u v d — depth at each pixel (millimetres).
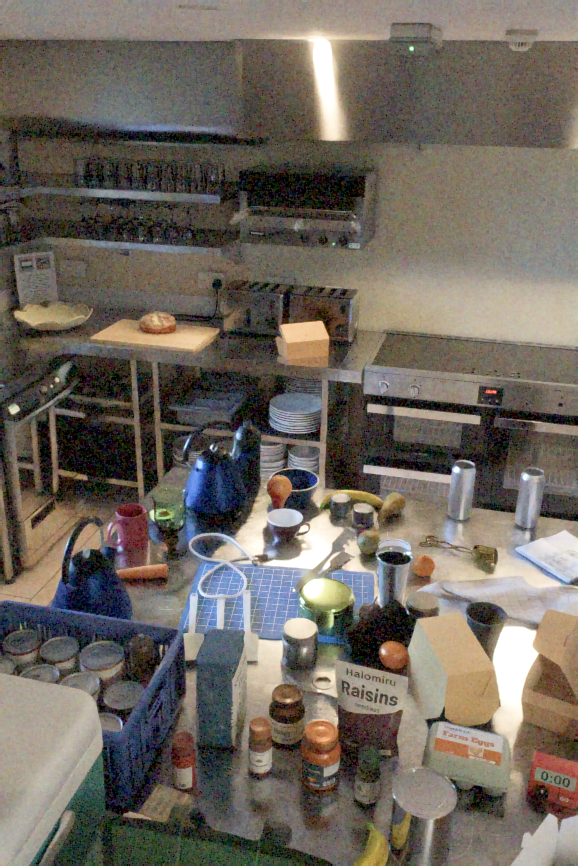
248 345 3882
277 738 1538
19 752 1060
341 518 2356
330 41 3221
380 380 3597
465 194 3785
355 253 4019
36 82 3833
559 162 3633
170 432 4686
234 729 1515
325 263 4077
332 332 3920
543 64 3066
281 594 1996
